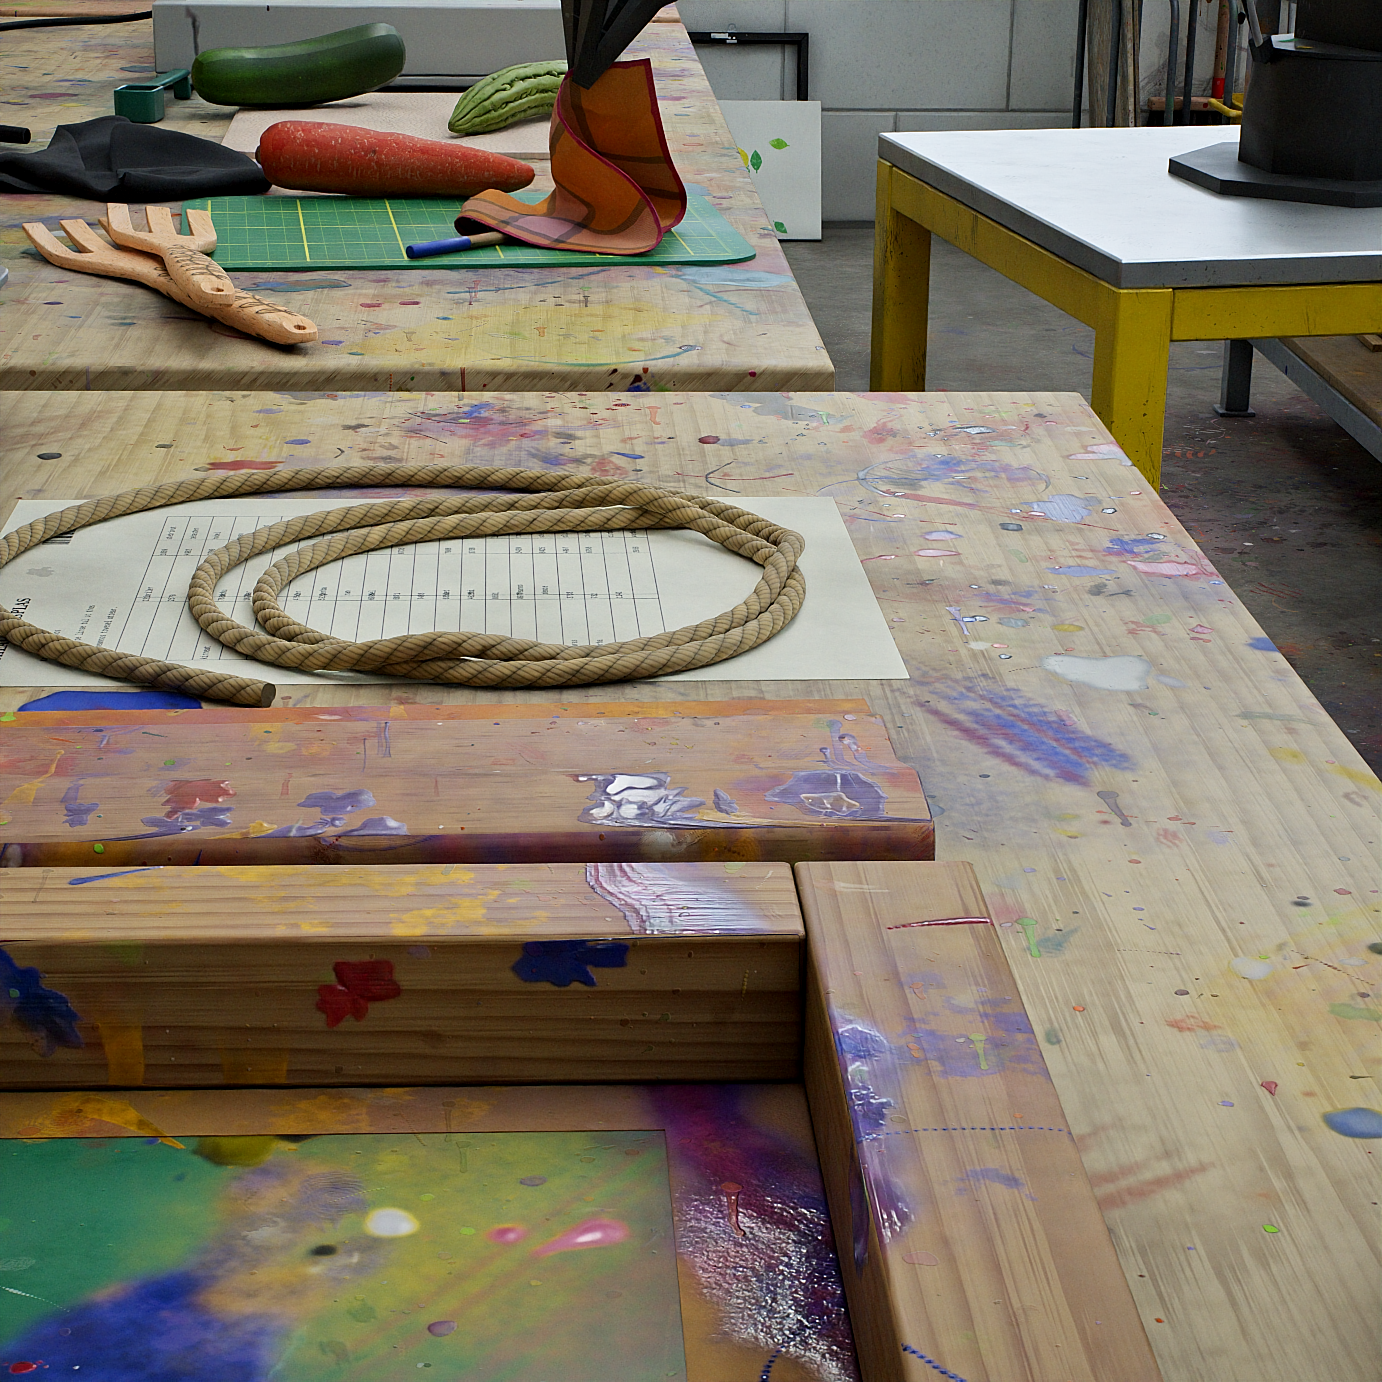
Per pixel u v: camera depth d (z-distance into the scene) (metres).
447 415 1.190
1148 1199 0.576
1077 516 1.055
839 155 6.449
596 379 1.285
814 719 0.778
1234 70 6.432
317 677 0.872
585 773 0.722
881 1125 0.520
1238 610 0.948
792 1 6.335
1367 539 4.147
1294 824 0.769
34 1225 0.553
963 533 1.032
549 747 0.758
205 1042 0.602
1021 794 0.787
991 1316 0.459
